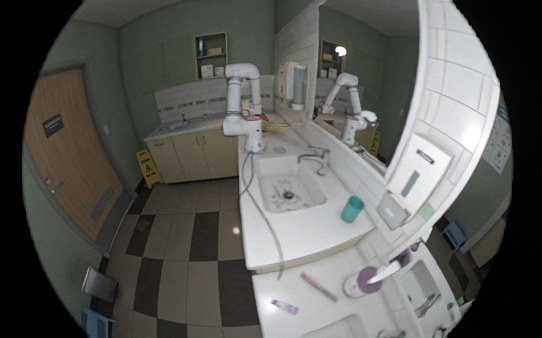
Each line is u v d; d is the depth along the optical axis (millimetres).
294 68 886
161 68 1127
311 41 712
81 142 662
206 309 693
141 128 1705
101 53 587
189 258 1057
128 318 354
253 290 876
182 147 1557
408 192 252
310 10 576
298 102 989
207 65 1381
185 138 1504
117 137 1268
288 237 469
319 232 478
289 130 1330
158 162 1581
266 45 1489
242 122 872
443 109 161
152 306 569
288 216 547
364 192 543
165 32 1039
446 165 142
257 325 626
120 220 1211
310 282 458
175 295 730
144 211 1436
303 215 548
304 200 784
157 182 1944
